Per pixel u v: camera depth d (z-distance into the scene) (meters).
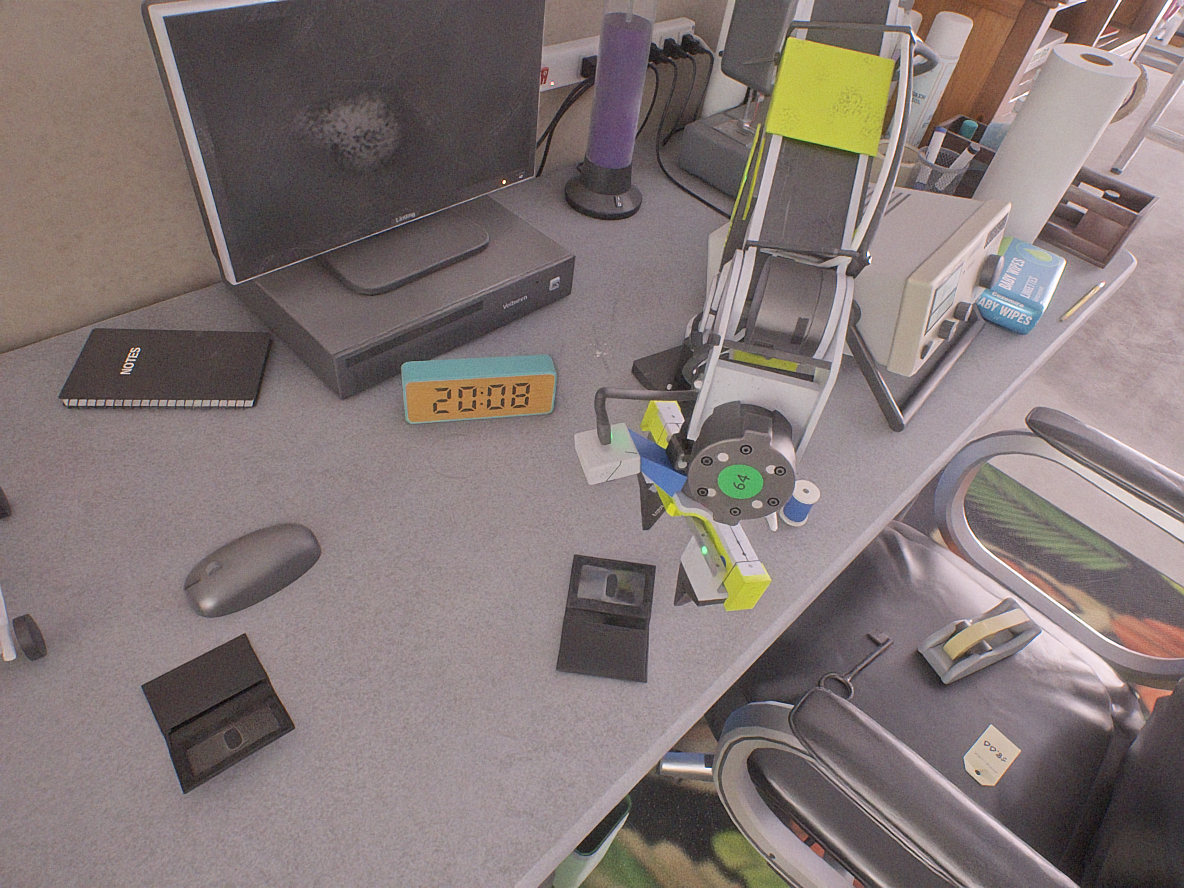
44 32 0.686
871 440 0.877
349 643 0.620
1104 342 2.475
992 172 1.183
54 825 0.506
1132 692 1.068
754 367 0.471
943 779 0.665
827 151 0.463
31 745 0.537
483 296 0.861
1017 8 1.300
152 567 0.643
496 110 0.872
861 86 0.473
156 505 0.686
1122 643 1.647
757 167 0.467
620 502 0.761
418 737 0.575
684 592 0.553
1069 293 1.169
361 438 0.773
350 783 0.547
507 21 0.812
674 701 0.623
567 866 1.049
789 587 0.718
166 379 0.776
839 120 0.465
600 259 1.060
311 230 0.780
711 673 0.645
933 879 0.854
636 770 0.583
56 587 0.620
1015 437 1.074
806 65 0.476
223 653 0.596
